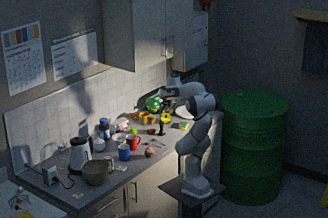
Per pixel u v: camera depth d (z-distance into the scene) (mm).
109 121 3855
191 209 3312
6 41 2904
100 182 3072
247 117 3982
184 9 3765
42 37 3121
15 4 2887
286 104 4204
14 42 2953
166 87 3267
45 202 2937
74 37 3342
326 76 4240
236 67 4815
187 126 3803
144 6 3379
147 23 3453
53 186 3095
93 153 3469
